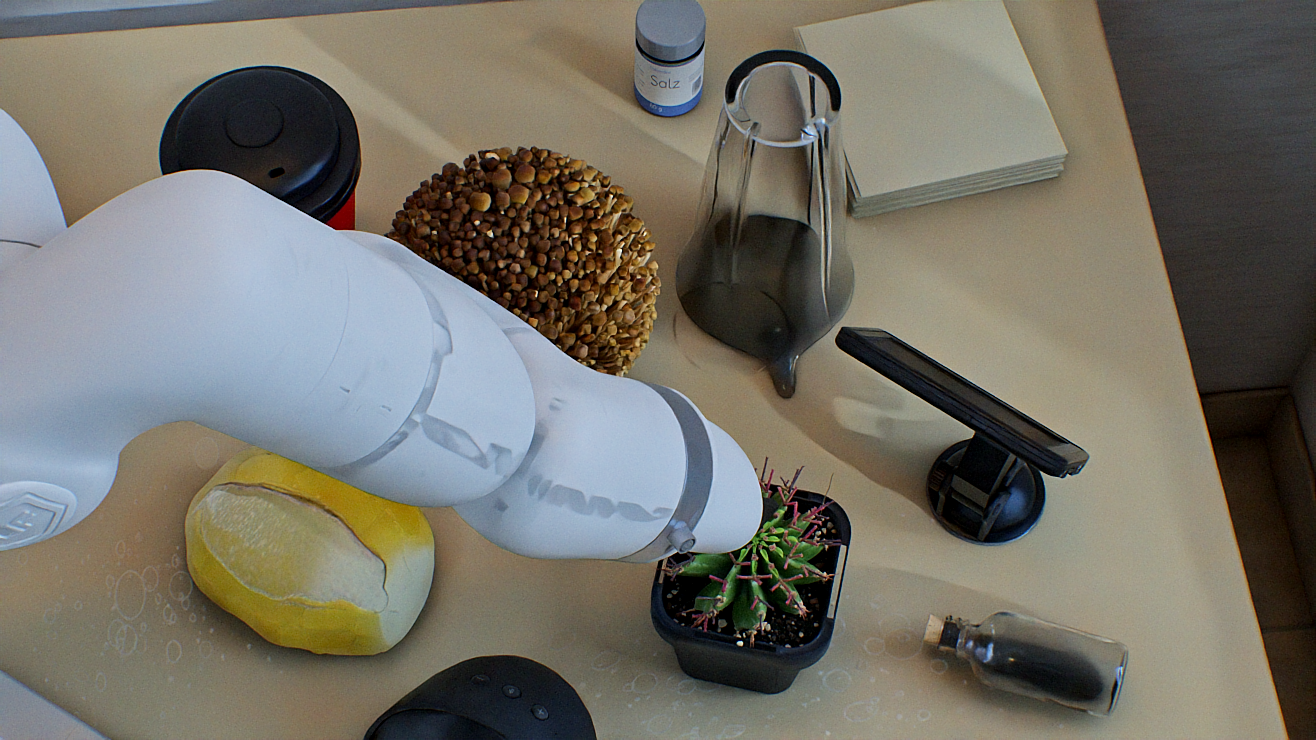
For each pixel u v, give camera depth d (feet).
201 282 2.304
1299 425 6.622
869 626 3.893
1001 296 4.228
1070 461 3.658
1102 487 4.034
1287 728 6.432
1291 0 5.067
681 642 3.599
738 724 3.800
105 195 4.300
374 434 2.564
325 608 3.706
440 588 3.912
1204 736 3.806
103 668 3.827
